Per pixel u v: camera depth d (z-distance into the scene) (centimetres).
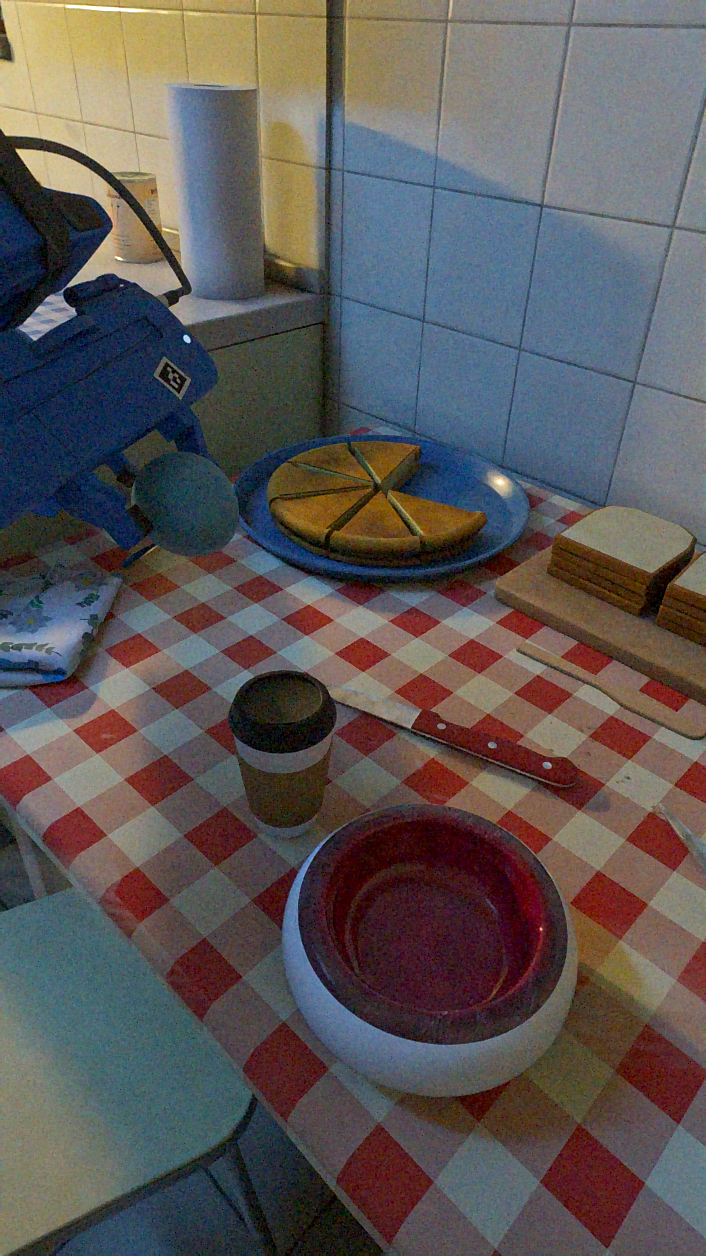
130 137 128.6
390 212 100.7
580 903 50.5
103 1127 67.2
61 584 73.4
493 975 43.3
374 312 109.0
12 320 46.4
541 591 75.7
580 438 94.9
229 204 102.5
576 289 87.9
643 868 52.8
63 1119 67.6
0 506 39.1
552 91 81.5
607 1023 44.5
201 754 59.6
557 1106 41.0
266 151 109.9
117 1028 73.6
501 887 46.3
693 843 53.6
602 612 73.2
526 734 62.5
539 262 89.6
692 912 50.3
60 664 64.9
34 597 70.8
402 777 58.5
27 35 136.4
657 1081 42.2
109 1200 63.2
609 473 94.1
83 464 42.3
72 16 126.5
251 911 49.2
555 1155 39.2
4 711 62.7
